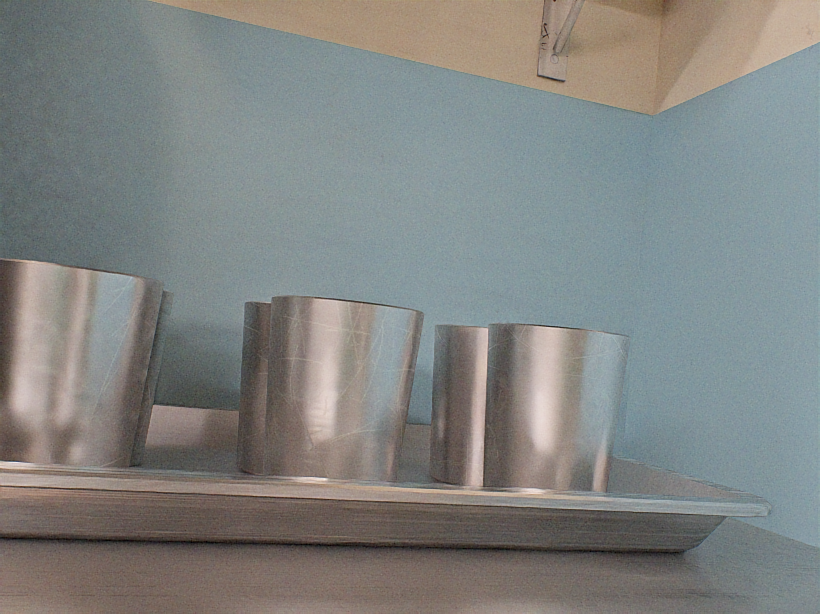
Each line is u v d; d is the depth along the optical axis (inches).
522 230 23.16
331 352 12.36
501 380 14.29
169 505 10.58
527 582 10.89
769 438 18.33
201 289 20.22
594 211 23.94
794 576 12.91
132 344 11.85
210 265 20.31
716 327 20.59
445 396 17.76
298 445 12.47
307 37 21.23
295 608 8.85
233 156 20.55
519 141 23.18
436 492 11.06
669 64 24.13
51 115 19.18
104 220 19.52
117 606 8.33
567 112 23.71
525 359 13.90
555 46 23.11
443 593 9.99
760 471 18.48
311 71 21.25
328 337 12.36
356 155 21.60
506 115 23.06
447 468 17.60
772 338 18.62
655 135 24.41
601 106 24.09
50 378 11.04
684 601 10.77
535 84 23.39
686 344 21.71
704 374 20.83
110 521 10.48
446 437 17.67
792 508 17.43
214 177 20.38
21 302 10.97
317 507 11.19
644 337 23.70
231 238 20.49
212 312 20.30
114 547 10.48
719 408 20.11
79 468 9.87
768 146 19.51
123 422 11.92
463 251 22.55
